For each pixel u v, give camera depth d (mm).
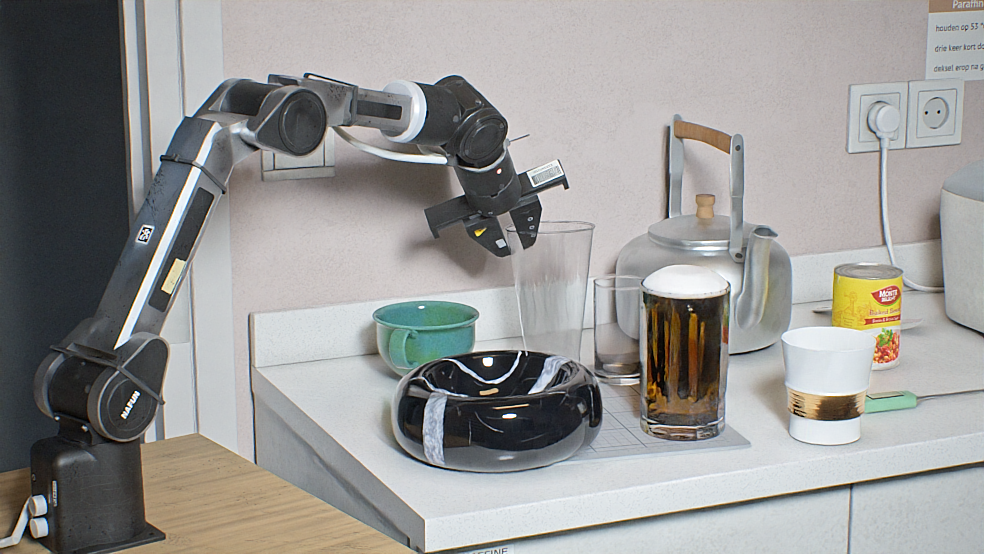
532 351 1854
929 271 2405
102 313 1585
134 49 2002
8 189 3465
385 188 2107
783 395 1962
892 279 2030
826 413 1793
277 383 2004
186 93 1980
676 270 1798
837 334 1853
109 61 3490
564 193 2200
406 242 2132
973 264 2163
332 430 1850
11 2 3396
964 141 2419
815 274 2334
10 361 3536
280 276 2079
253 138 1604
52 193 3500
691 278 1780
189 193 1585
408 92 1771
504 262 2188
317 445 1877
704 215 2121
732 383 2004
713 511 1770
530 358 1844
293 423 1946
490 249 2015
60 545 1555
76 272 3550
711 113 2257
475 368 1848
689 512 1759
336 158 2076
